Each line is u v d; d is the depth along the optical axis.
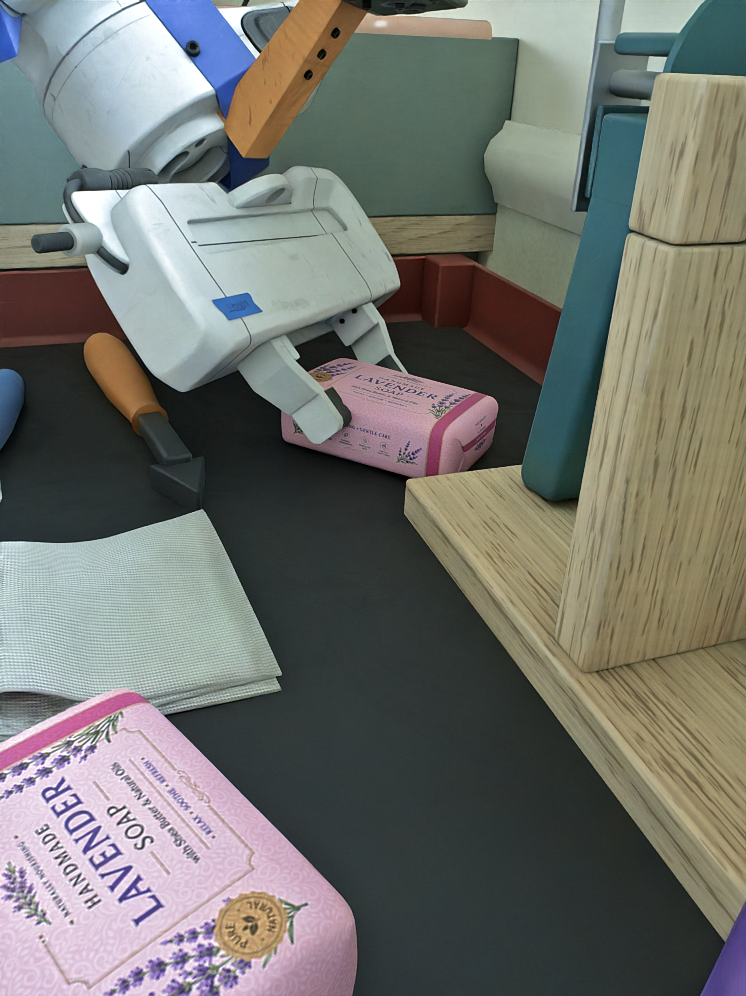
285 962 0.145
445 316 0.579
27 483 0.358
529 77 0.592
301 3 0.336
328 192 0.442
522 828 0.211
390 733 0.238
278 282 0.358
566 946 0.183
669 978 0.178
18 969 0.143
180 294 0.303
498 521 0.315
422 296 0.594
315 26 0.337
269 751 0.230
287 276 0.367
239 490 0.361
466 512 0.320
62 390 0.452
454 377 0.495
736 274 0.190
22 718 0.229
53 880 0.158
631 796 0.214
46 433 0.403
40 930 0.149
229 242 0.349
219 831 0.168
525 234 0.616
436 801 0.217
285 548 0.321
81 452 0.387
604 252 0.269
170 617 0.272
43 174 0.536
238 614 0.276
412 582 0.305
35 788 0.177
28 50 0.361
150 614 0.271
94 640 0.255
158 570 0.289
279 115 0.365
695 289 0.189
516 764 0.229
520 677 0.261
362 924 0.186
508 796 0.219
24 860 0.162
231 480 0.369
